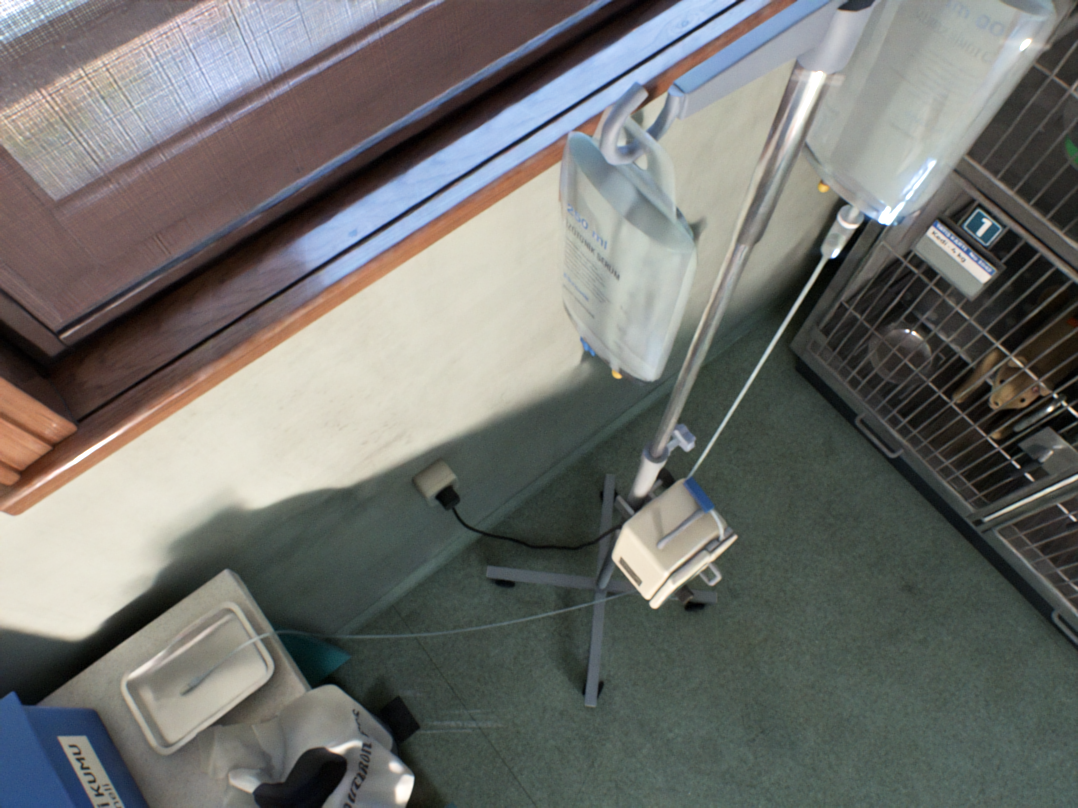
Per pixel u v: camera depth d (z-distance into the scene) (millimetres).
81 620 998
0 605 853
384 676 1882
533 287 1114
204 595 1066
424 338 1019
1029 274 1988
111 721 1008
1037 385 1674
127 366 726
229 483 977
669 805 1774
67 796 818
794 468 2062
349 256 767
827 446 2083
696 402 2133
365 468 1218
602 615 1835
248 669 1029
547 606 1939
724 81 339
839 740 1820
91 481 791
